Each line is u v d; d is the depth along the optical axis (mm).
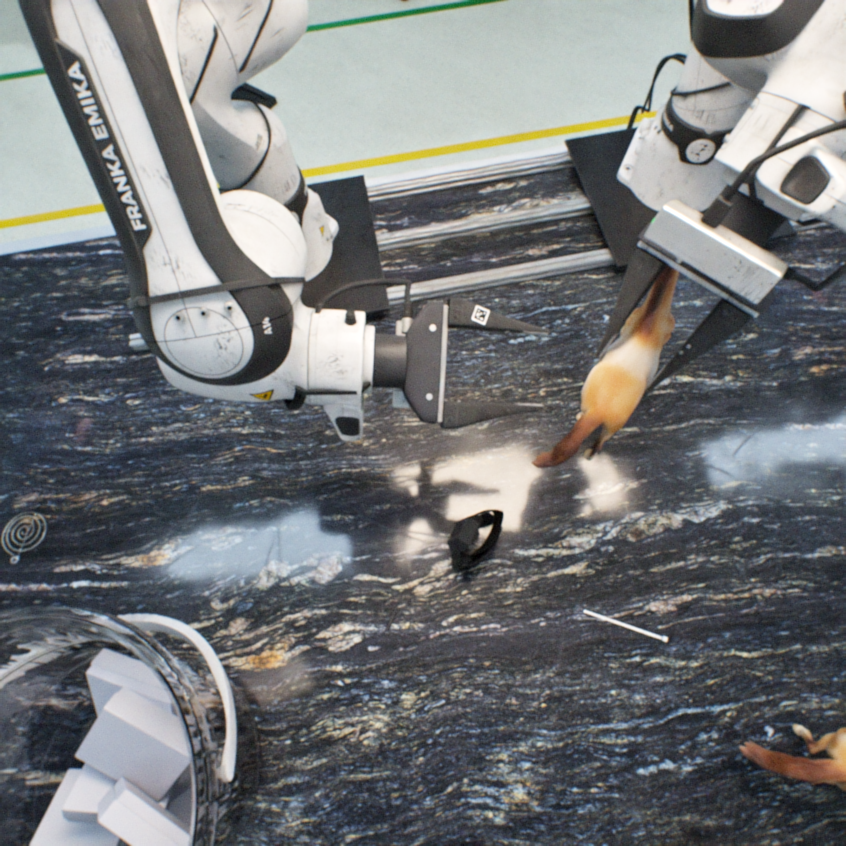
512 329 502
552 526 703
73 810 485
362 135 2200
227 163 653
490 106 2235
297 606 677
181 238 308
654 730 605
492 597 670
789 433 739
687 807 575
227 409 795
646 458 734
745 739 597
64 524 735
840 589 655
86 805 490
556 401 775
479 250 894
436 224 895
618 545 689
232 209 393
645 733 604
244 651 659
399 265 889
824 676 618
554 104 2221
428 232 888
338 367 456
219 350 338
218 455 766
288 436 773
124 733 467
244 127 625
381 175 2103
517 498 720
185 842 430
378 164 2128
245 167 662
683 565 675
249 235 367
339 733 618
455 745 608
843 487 706
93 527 732
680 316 824
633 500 712
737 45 370
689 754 594
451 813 582
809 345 793
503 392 785
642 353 481
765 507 700
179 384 464
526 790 587
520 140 2145
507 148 2131
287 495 737
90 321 872
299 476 747
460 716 619
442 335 488
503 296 854
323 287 845
